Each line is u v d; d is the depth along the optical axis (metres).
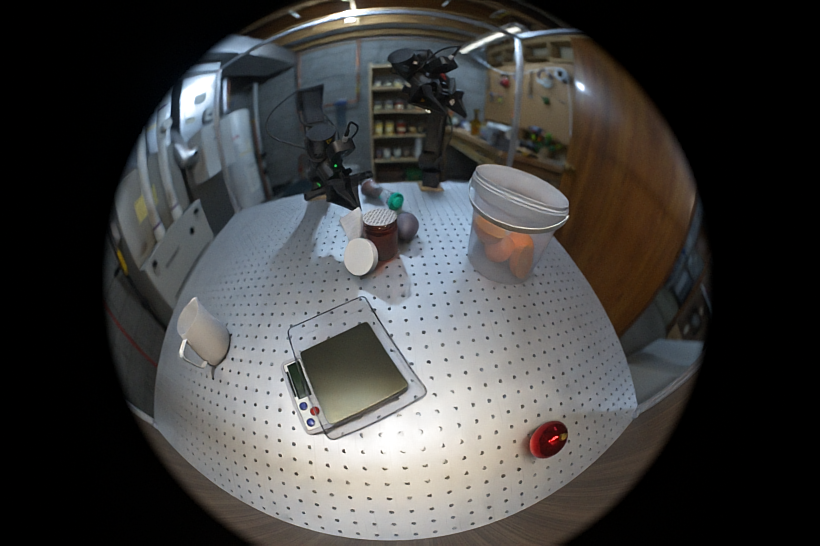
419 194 0.675
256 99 1.131
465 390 0.262
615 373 0.230
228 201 0.990
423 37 0.982
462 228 0.533
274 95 1.289
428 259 0.446
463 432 0.219
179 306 0.321
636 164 0.322
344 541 0.070
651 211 0.333
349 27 0.611
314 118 0.376
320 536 0.068
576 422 0.194
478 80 1.472
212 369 0.238
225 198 0.947
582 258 0.916
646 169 0.266
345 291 0.383
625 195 0.484
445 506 0.138
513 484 0.147
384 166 2.369
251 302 0.355
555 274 0.425
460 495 0.150
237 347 0.282
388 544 0.076
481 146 1.099
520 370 0.276
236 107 1.011
